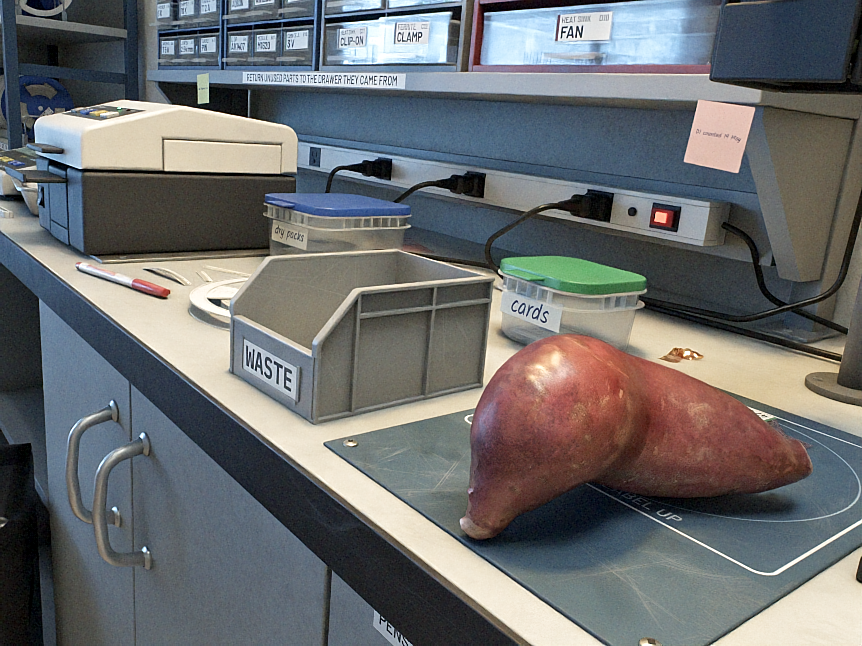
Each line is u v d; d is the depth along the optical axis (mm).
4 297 1492
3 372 1525
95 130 775
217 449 454
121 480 722
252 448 416
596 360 318
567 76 719
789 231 667
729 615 285
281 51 1156
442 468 385
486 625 275
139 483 679
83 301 653
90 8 2529
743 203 729
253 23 1214
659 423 341
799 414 515
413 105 1258
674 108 770
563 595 288
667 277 915
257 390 476
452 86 846
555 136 1029
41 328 923
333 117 1450
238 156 877
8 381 1535
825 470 422
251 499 495
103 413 703
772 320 793
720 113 603
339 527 350
